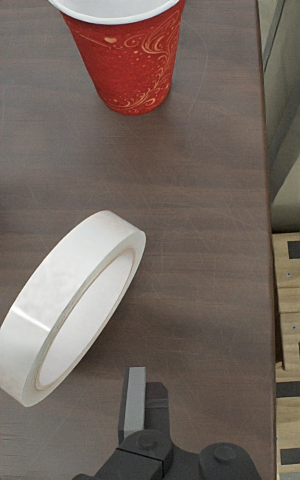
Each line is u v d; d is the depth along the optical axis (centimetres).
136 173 31.4
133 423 12.7
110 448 27.0
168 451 11.4
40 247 30.3
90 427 27.4
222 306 28.9
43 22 34.9
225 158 31.4
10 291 29.7
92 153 31.9
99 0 28.5
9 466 27.0
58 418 27.6
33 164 31.8
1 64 34.1
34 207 31.0
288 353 74.4
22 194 31.3
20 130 32.6
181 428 27.2
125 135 32.1
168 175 31.2
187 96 32.7
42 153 32.0
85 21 22.1
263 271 29.3
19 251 30.3
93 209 30.8
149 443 11.5
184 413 27.4
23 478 26.8
